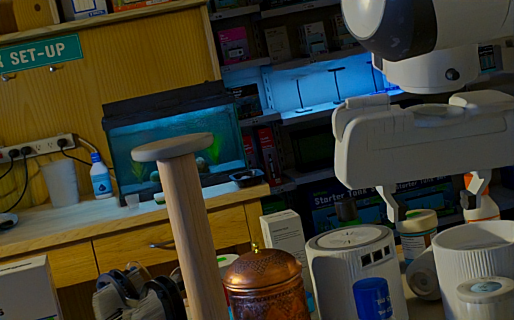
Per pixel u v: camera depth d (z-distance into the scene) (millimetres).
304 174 4100
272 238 1117
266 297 875
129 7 2551
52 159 2710
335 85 4369
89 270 2217
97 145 2731
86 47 2691
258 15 4005
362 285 683
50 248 2193
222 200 2229
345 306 934
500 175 4588
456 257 837
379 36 610
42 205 2692
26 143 2660
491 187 4558
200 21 2746
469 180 1134
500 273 821
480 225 920
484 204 1133
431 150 774
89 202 2556
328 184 4115
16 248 2148
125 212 2259
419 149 771
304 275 1132
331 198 4043
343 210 1138
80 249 2207
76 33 2680
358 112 762
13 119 2675
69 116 2705
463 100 783
